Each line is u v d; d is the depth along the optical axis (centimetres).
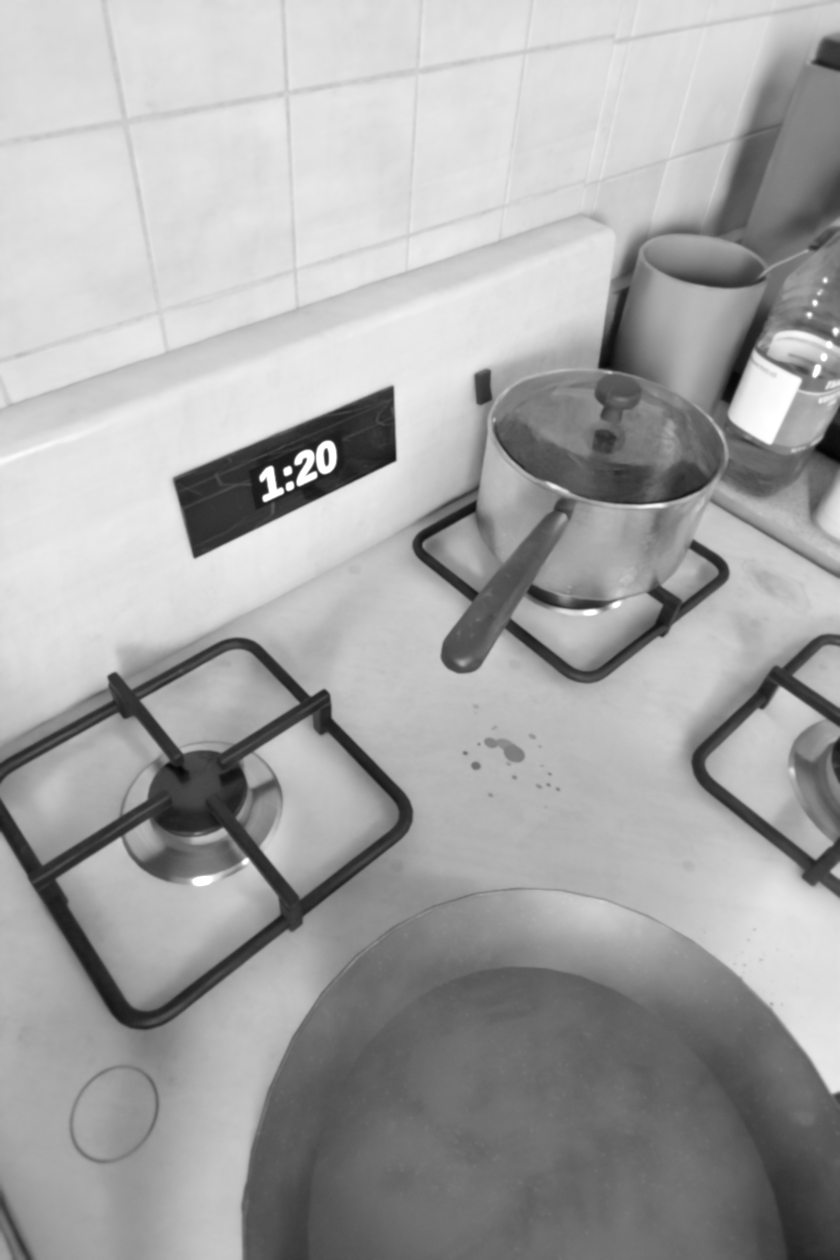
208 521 57.8
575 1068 40.2
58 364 49.9
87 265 47.5
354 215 58.3
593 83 66.8
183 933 48.1
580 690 62.4
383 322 60.1
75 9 39.7
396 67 53.6
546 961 43.2
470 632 46.0
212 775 52.5
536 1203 36.4
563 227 72.9
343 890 50.5
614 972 42.5
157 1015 43.4
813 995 47.9
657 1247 35.6
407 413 66.7
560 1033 41.3
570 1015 41.9
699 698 62.6
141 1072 43.0
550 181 70.3
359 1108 38.5
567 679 63.1
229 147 49.1
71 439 48.2
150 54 43.1
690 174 84.2
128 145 45.2
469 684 62.2
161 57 43.6
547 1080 39.8
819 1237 34.7
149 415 50.9
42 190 43.5
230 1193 39.7
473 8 54.9
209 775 52.4
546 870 52.2
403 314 61.1
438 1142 37.7
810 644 65.0
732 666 65.1
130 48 42.3
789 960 49.2
